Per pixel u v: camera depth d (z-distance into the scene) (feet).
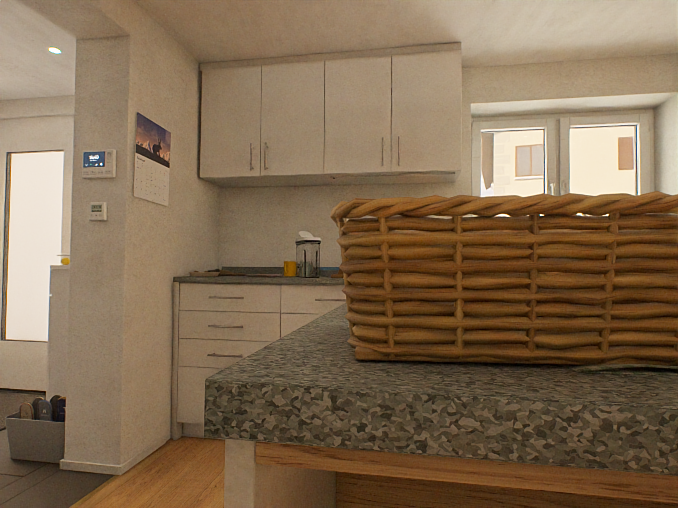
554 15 7.115
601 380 0.727
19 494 5.881
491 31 7.610
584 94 8.573
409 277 0.818
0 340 10.857
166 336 7.708
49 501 5.713
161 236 7.541
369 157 8.118
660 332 0.794
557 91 8.662
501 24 7.390
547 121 9.398
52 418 7.058
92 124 6.751
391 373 0.763
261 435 0.693
